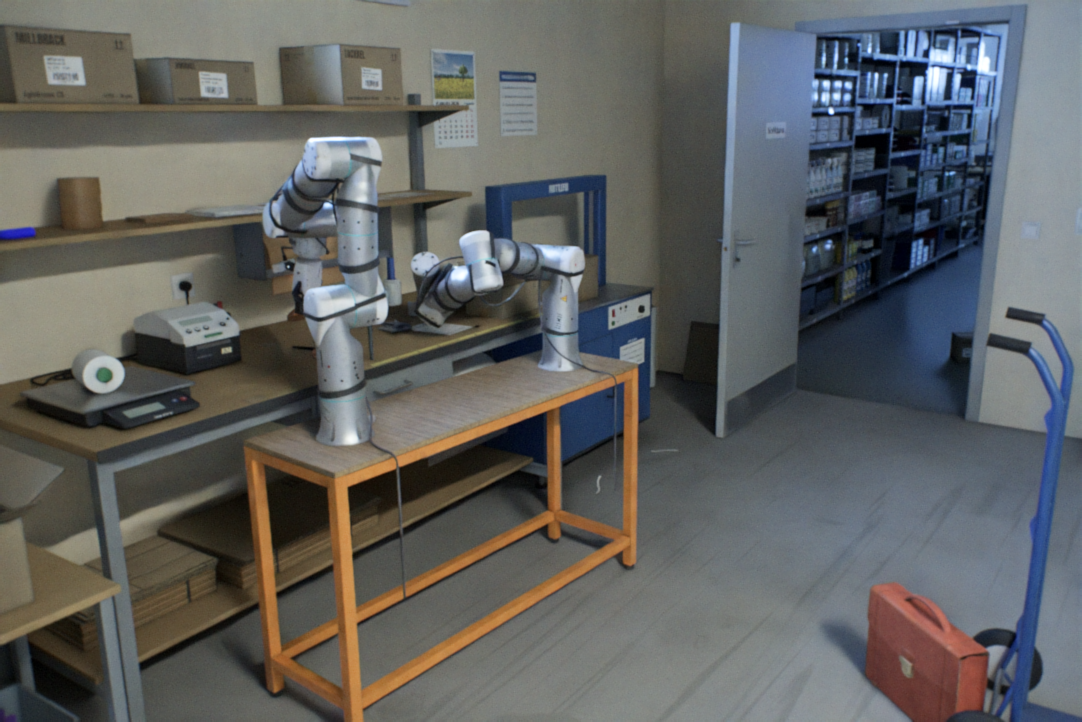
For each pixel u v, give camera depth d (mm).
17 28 2486
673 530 3881
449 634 3131
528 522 3648
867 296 8640
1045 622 3173
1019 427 5065
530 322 3628
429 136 4191
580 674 2900
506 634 3126
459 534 3869
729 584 3436
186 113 3214
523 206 4825
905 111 10078
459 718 2699
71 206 2754
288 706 2768
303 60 3403
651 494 4247
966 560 3604
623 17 5345
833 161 7236
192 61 2879
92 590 2116
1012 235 4883
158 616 2844
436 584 3463
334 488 2385
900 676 2701
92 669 2585
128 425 2387
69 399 2473
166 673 2943
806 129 5293
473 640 2896
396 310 3827
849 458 4657
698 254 5930
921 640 2586
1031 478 4387
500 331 3481
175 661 3006
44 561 2258
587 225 4807
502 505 4149
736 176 4629
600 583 3454
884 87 7943
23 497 2057
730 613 3240
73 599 2079
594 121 5251
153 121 3121
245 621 3233
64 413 2452
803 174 5353
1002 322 5000
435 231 4308
